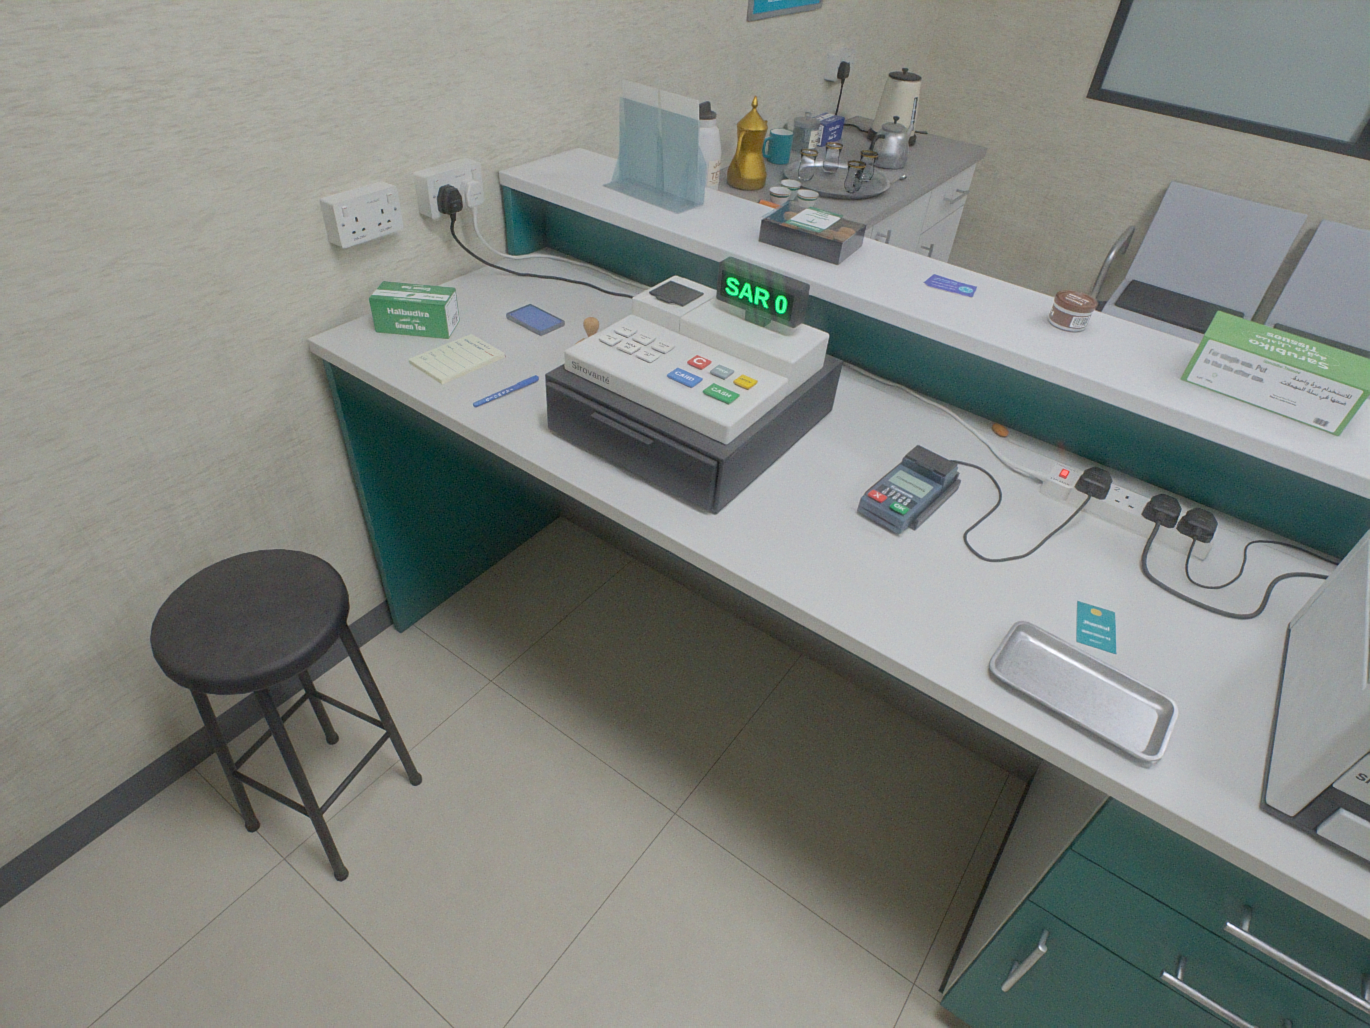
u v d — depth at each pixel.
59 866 1.617
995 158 3.526
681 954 1.580
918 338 1.499
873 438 1.424
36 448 1.254
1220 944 0.983
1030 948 1.216
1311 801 0.863
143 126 1.184
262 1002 1.461
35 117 1.074
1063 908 1.123
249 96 1.289
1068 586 1.168
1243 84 2.969
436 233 1.720
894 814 1.844
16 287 1.141
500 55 1.654
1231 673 1.061
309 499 1.749
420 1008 1.474
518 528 2.385
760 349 1.279
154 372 1.356
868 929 1.642
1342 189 2.882
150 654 1.586
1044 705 0.991
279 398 1.578
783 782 1.887
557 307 1.719
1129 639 1.095
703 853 1.741
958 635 1.079
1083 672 1.039
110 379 1.302
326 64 1.368
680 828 1.781
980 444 1.434
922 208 2.691
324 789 1.789
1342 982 0.902
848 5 2.729
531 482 2.338
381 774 1.828
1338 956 0.887
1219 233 3.106
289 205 1.424
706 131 2.130
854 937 1.628
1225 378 1.219
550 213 1.895
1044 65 3.235
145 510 1.449
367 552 1.968
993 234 3.699
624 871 1.699
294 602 1.348
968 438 1.446
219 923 1.559
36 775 1.493
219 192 1.316
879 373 1.588
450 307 1.574
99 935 1.525
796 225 1.509
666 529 1.200
